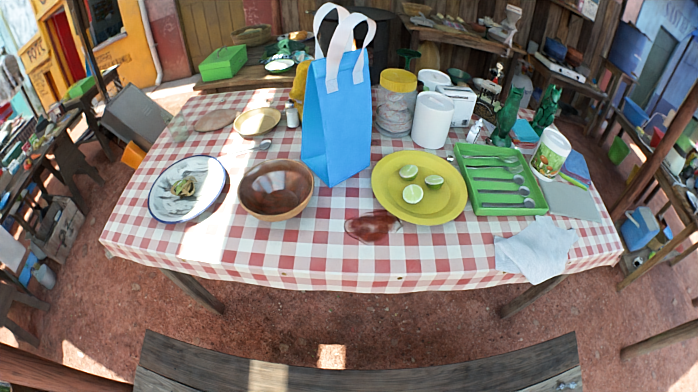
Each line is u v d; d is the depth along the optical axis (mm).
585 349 791
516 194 592
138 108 1645
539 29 1875
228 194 618
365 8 1985
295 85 739
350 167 625
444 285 517
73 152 1300
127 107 1553
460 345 987
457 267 482
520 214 548
